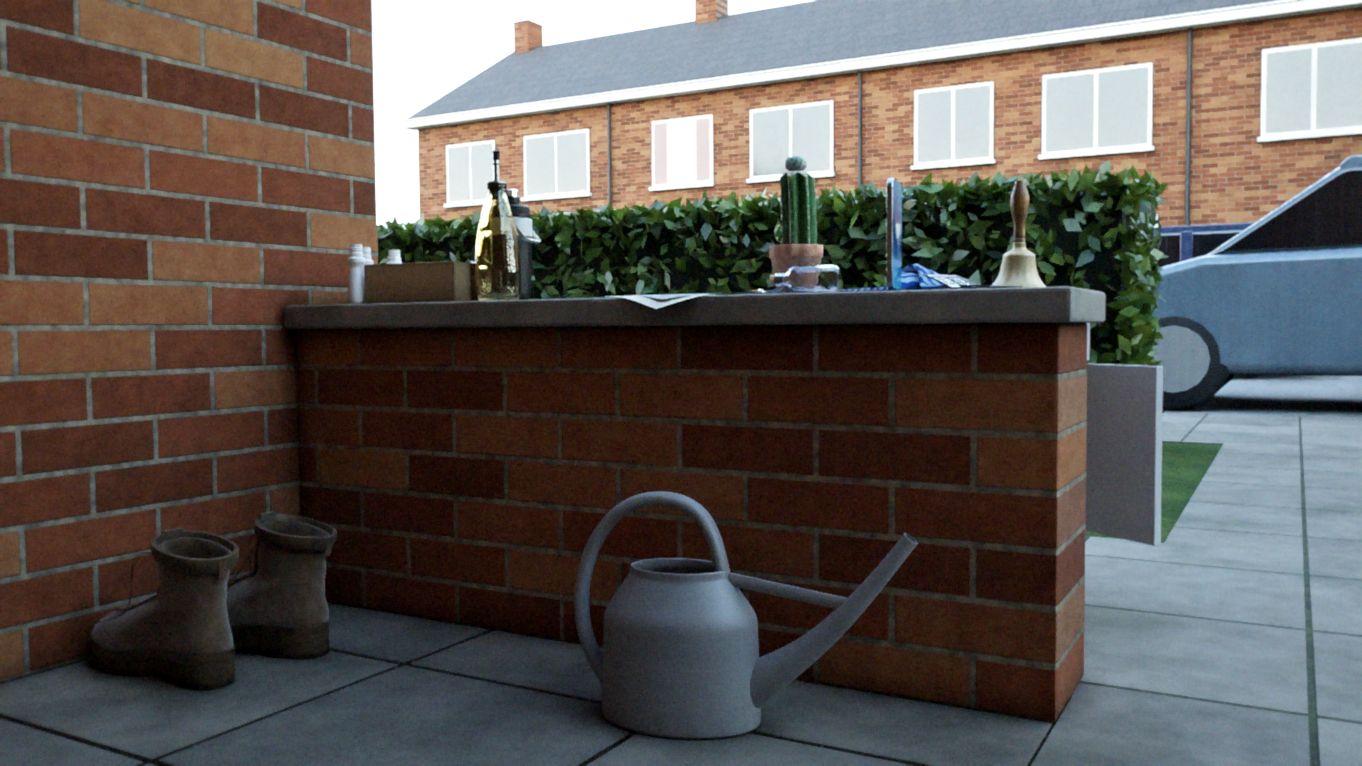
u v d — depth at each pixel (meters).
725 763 1.288
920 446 1.479
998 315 1.390
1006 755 1.306
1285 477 3.645
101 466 1.741
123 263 1.768
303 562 1.707
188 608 1.560
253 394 1.993
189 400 1.878
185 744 1.362
